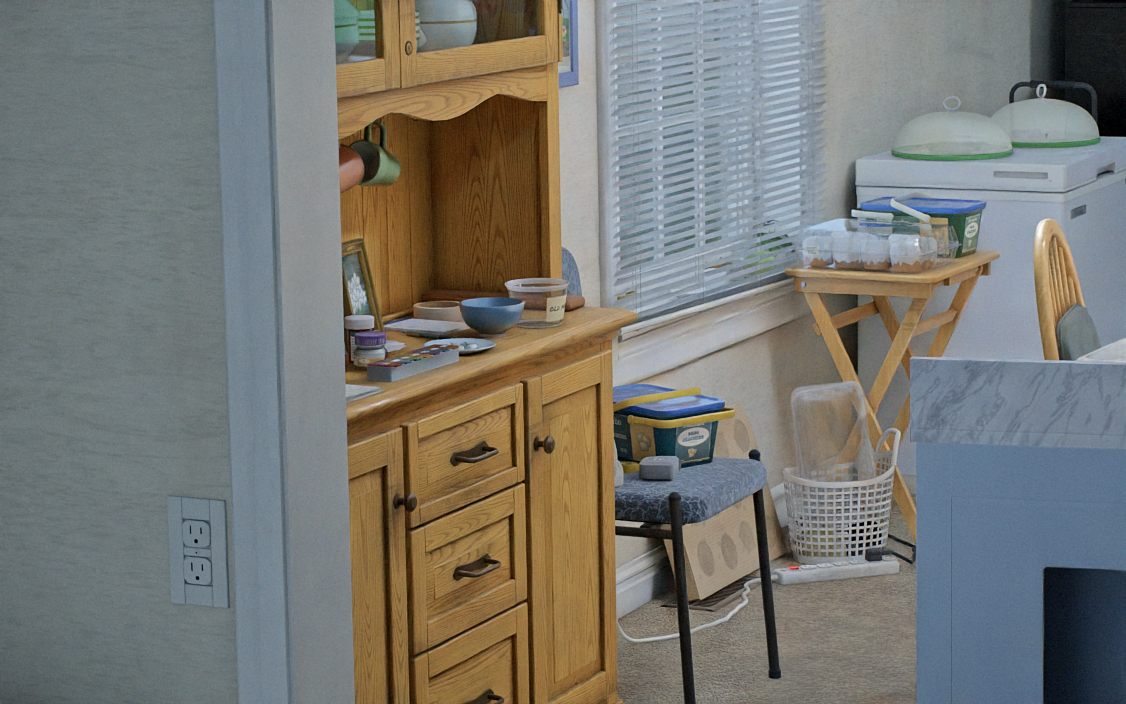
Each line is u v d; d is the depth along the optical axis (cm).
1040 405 434.5
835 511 712.0
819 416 779.1
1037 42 928.0
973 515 439.5
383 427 489.2
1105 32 908.3
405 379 496.5
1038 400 434.4
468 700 517.1
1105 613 488.9
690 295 707.7
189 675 323.3
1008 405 435.7
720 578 691.6
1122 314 812.0
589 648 559.5
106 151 317.9
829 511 731.2
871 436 731.1
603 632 565.2
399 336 539.9
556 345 537.0
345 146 517.4
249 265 311.2
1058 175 757.3
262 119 308.1
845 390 795.0
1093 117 826.3
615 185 652.9
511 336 537.5
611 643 567.7
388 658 492.6
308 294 315.9
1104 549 435.2
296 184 312.6
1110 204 796.1
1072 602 490.1
